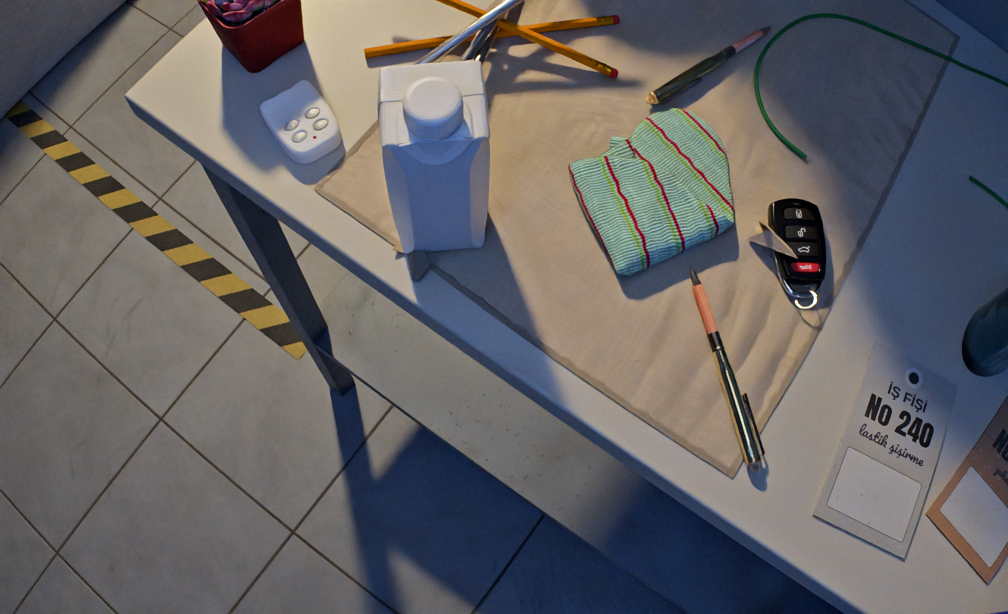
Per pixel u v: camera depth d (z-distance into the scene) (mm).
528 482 1008
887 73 582
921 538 452
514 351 490
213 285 1378
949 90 581
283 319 1359
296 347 1342
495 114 551
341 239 514
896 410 481
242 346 1341
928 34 602
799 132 556
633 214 506
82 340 1333
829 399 484
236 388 1314
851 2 608
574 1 592
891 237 528
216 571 1203
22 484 1233
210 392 1309
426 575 1215
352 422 1300
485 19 541
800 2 604
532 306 500
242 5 502
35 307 1353
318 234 515
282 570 1209
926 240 529
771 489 463
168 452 1269
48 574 1180
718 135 551
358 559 1220
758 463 462
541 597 1208
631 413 478
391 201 459
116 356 1325
